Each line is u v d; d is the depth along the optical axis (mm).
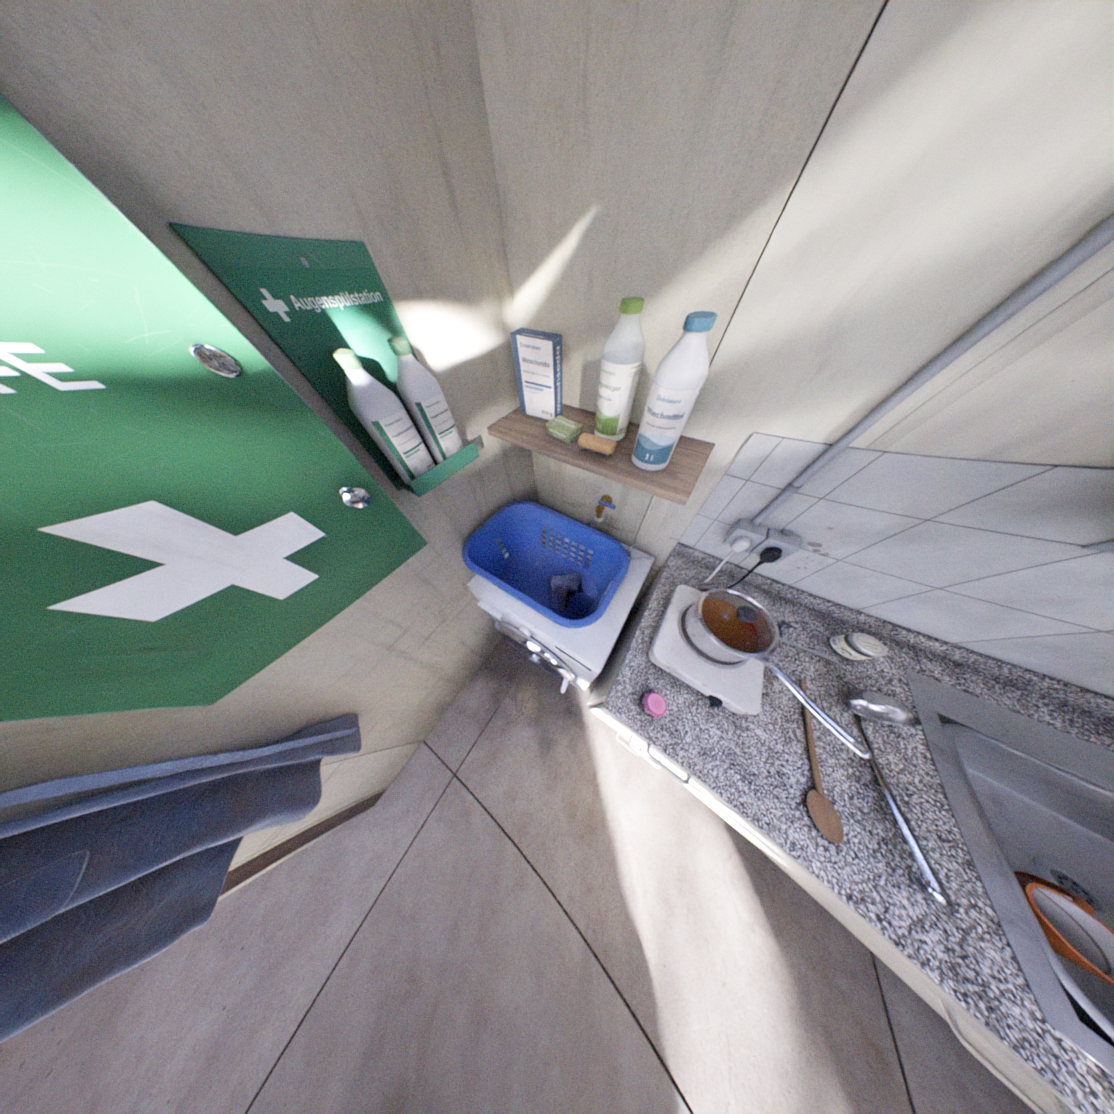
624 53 402
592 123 438
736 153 392
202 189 324
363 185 400
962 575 581
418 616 842
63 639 281
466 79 465
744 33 361
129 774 412
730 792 553
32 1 277
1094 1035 472
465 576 968
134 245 232
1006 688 690
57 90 284
